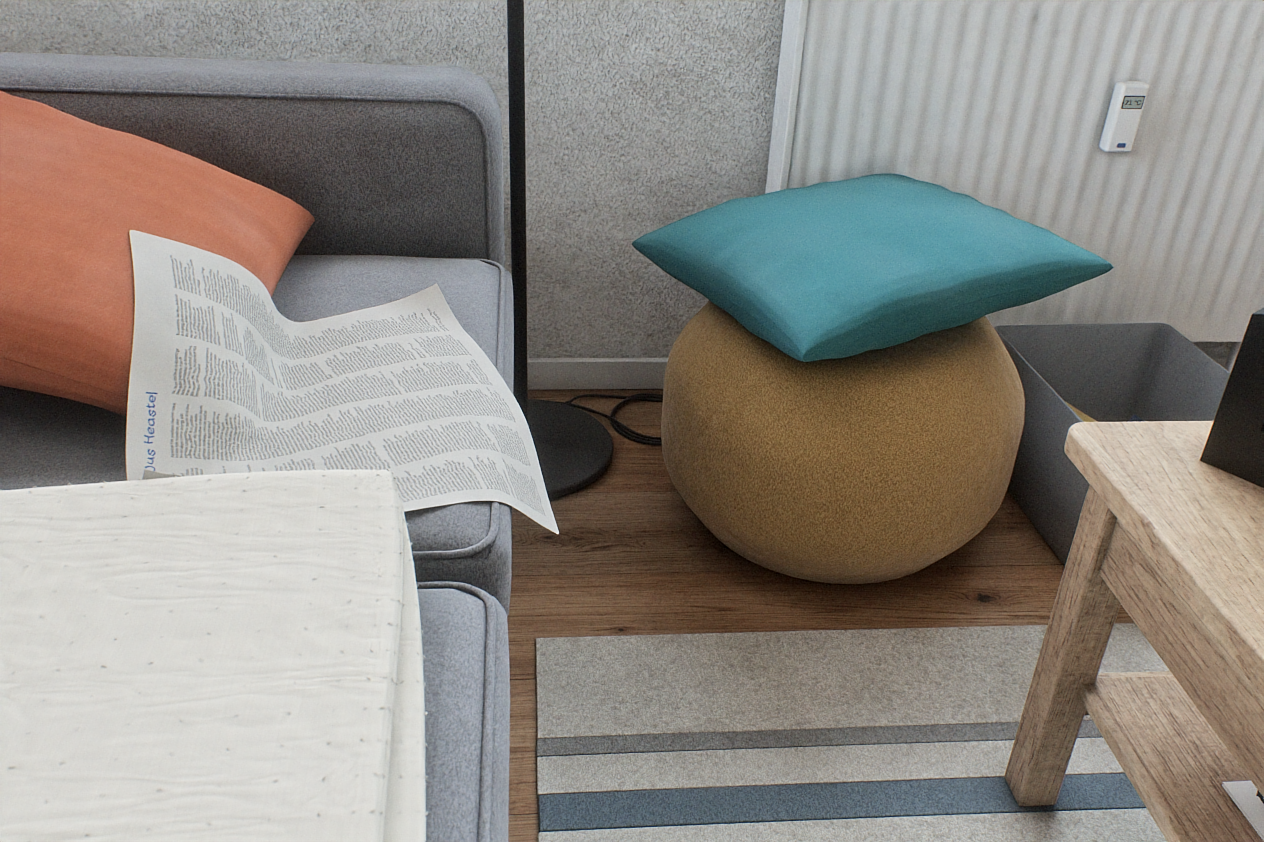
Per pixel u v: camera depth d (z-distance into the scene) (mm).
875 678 1286
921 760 1181
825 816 1112
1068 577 1021
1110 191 1661
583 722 1207
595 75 1625
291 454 856
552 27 1587
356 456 859
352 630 613
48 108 1057
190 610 623
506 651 716
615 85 1635
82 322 821
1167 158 1640
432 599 730
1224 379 1583
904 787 1148
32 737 540
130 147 1034
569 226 1738
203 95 1168
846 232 1288
